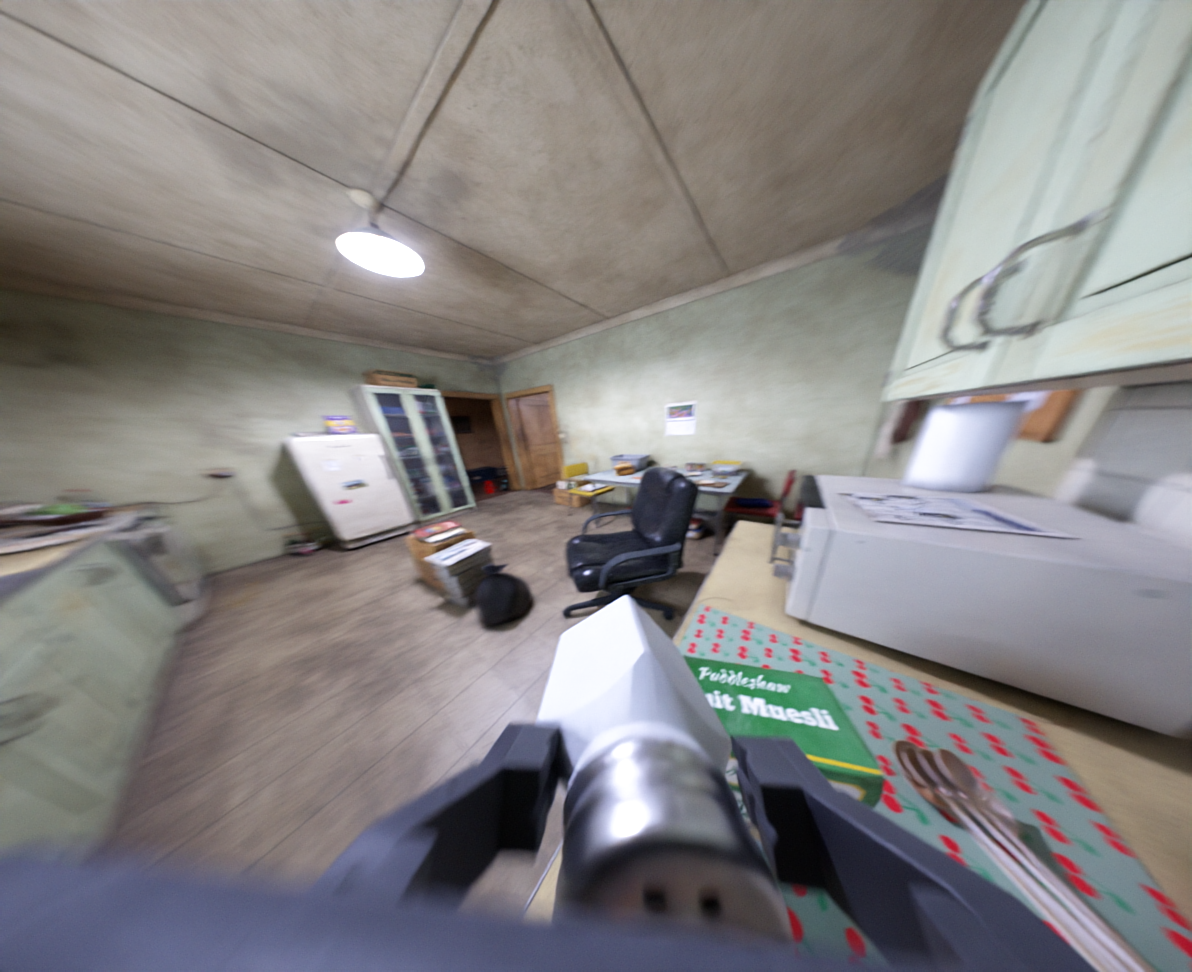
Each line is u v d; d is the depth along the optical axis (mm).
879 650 417
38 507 1607
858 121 943
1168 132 170
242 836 722
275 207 1153
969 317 350
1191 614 251
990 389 320
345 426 2587
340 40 682
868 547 378
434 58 724
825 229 1491
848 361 1780
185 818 763
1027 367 241
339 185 1064
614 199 1212
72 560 1059
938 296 454
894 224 1411
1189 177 155
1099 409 514
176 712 1073
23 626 777
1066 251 223
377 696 1091
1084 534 336
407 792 792
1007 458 708
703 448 2564
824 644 433
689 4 656
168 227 1225
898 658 402
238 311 2026
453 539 1726
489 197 1164
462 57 725
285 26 654
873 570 384
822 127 956
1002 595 318
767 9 671
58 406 1660
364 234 1073
